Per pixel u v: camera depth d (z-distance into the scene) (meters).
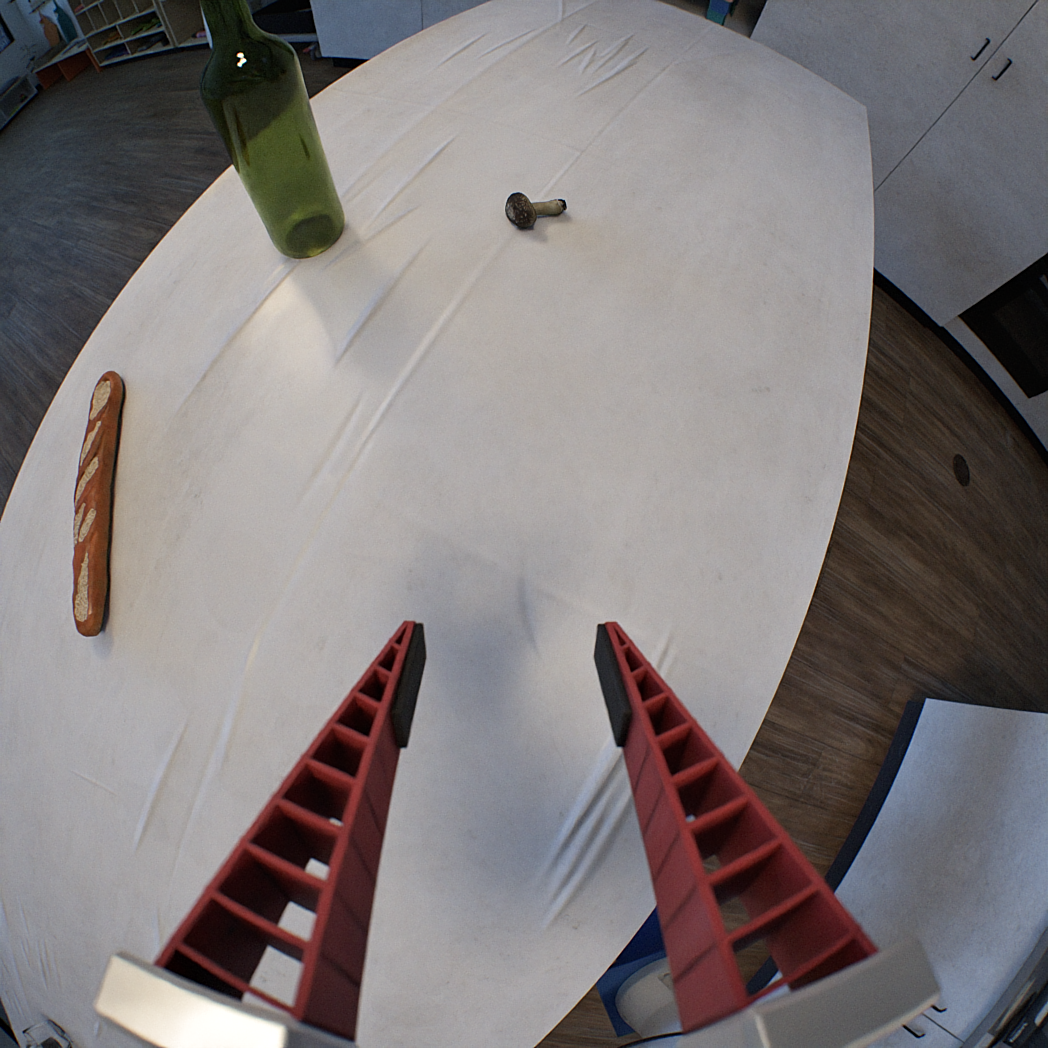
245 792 0.282
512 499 0.341
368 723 0.086
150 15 1.212
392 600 0.321
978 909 0.425
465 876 0.286
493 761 0.306
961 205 0.820
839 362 0.395
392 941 0.268
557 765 0.309
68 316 1.104
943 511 1.246
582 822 0.299
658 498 0.351
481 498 0.339
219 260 0.360
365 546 0.326
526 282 0.376
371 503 0.332
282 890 0.052
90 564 0.278
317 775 0.066
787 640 0.339
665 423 0.363
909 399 1.313
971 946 0.364
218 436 0.330
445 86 0.431
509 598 0.328
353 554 0.324
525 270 0.379
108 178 1.240
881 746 1.079
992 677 1.157
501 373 0.358
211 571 0.311
